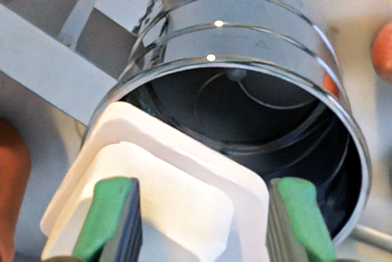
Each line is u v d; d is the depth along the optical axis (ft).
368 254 1.142
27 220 1.306
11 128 1.123
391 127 1.025
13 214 1.015
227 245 0.697
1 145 1.058
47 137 1.144
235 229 0.678
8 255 0.956
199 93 0.992
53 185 1.223
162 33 0.741
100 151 0.620
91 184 0.566
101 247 0.408
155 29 0.784
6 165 1.038
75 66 0.631
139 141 0.617
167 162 0.629
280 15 0.750
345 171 0.761
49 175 1.207
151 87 1.003
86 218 0.449
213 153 0.650
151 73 0.605
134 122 0.611
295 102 0.986
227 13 0.725
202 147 0.647
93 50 1.011
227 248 0.700
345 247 1.129
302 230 0.423
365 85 0.982
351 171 0.727
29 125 1.132
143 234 0.566
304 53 0.683
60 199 0.687
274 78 0.963
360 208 0.680
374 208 1.148
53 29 0.995
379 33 0.866
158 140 0.614
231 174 0.638
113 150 0.607
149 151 0.623
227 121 1.027
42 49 0.624
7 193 1.003
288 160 0.968
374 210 1.151
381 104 1.000
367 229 1.118
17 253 1.414
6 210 0.980
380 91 0.984
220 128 1.038
